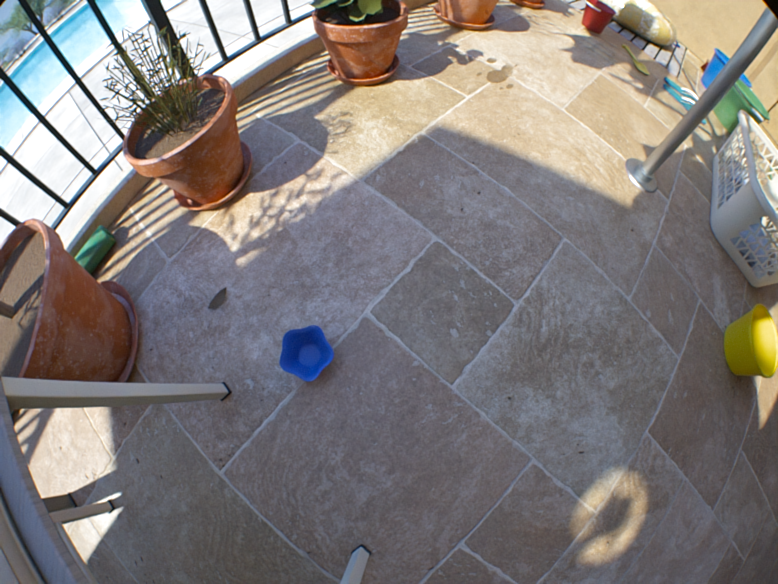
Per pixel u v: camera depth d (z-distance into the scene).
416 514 0.546
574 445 0.568
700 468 0.538
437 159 0.711
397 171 0.702
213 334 0.621
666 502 0.527
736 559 0.450
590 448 0.566
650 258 0.661
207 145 0.495
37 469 0.533
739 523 0.482
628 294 0.639
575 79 0.815
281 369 0.606
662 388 0.589
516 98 0.772
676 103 0.841
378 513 0.546
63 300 0.360
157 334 0.621
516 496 0.550
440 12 0.869
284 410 0.589
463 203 0.683
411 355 0.612
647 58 0.920
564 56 0.850
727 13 0.559
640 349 0.610
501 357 0.609
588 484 0.549
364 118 0.743
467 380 0.600
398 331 0.621
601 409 0.583
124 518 0.525
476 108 0.756
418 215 0.676
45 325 0.323
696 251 0.671
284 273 0.648
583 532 0.526
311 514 0.545
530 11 0.940
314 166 0.708
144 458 0.561
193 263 0.656
